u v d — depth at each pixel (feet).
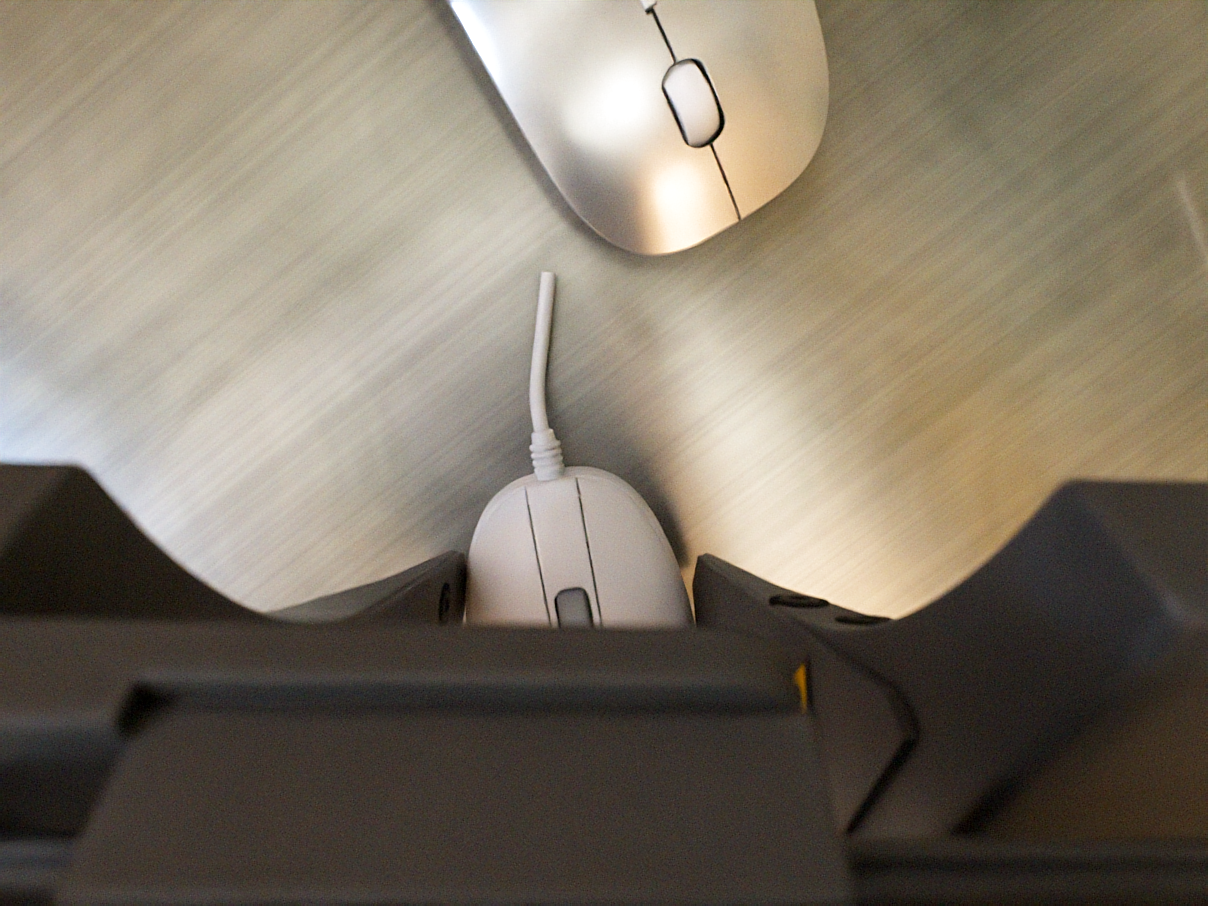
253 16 0.452
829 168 0.491
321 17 0.455
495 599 0.465
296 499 0.512
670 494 0.528
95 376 0.488
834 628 0.262
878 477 0.535
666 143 0.423
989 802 0.170
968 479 0.539
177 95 0.458
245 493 0.509
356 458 0.509
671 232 0.451
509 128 0.474
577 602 0.451
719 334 0.508
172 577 0.167
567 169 0.427
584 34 0.395
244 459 0.504
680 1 0.396
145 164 0.465
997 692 0.165
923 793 0.200
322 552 0.521
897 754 0.209
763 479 0.530
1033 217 0.505
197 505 0.509
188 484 0.505
